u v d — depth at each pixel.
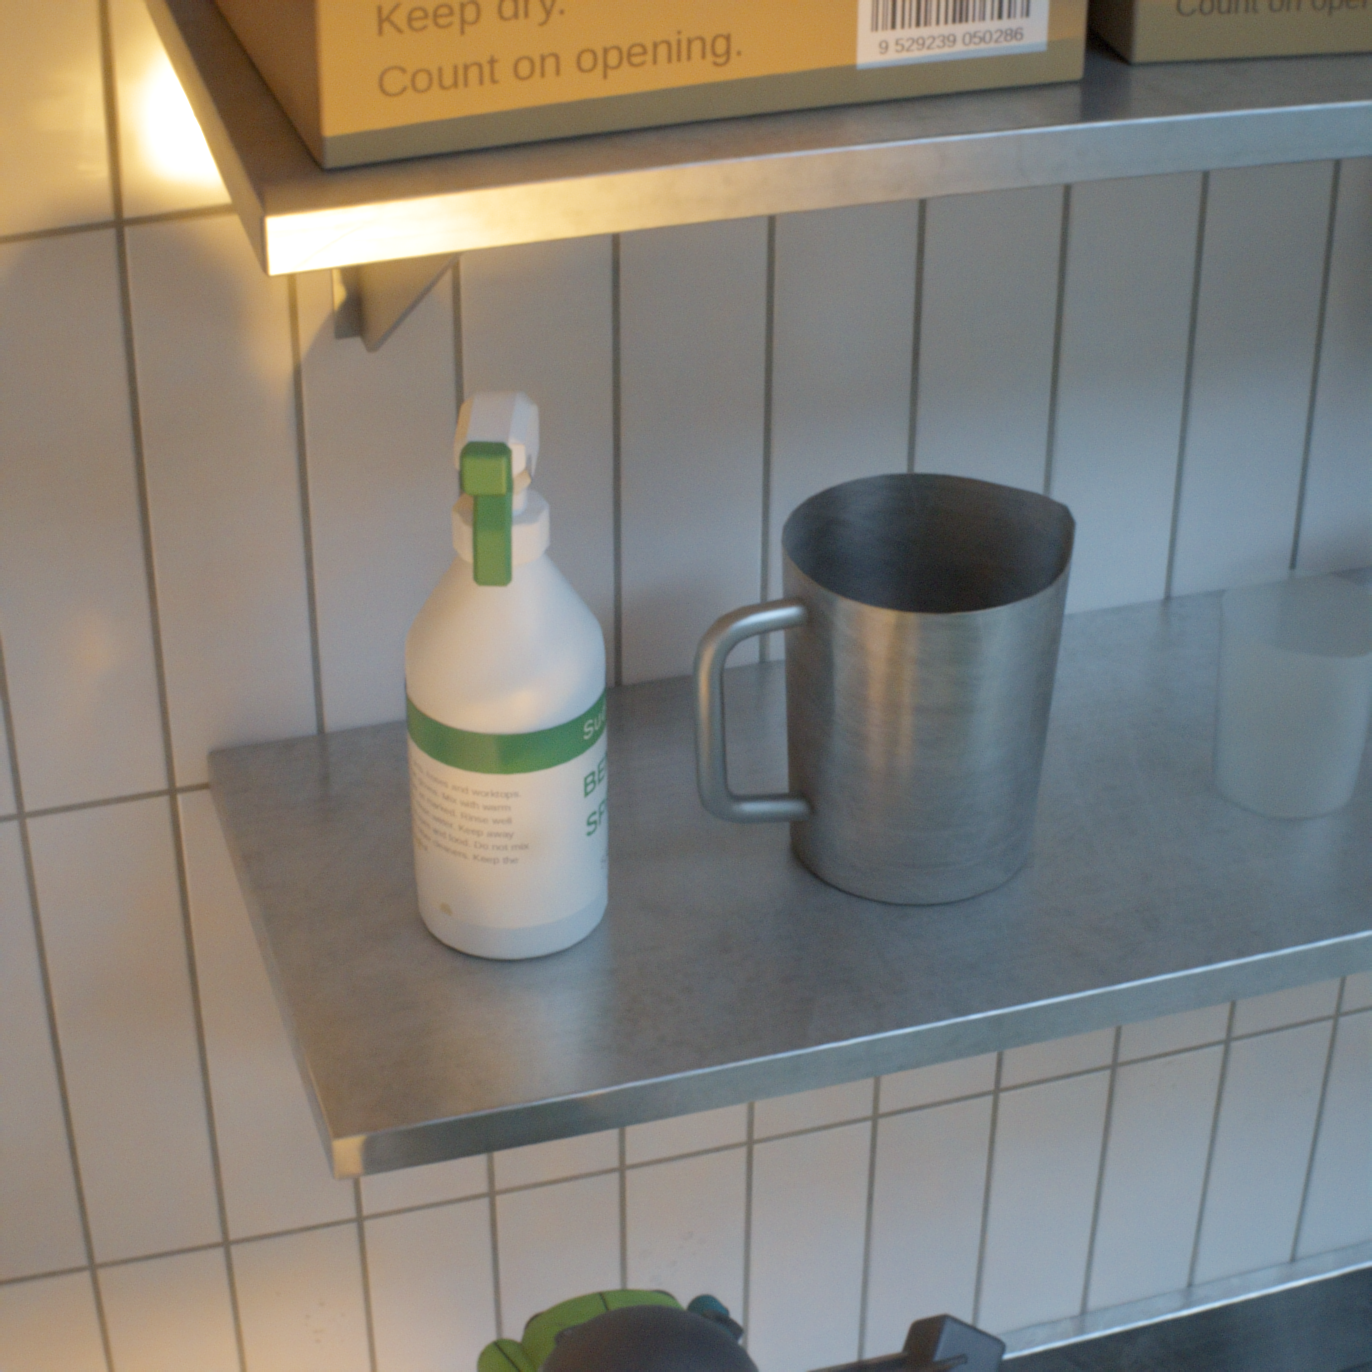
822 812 1.170
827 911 1.173
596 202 0.892
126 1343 1.435
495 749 1.089
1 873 1.270
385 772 1.255
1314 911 1.173
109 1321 1.424
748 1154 1.495
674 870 1.196
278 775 1.252
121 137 1.113
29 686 1.227
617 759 1.265
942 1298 1.597
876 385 1.278
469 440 1.026
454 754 1.095
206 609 1.234
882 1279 1.574
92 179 1.119
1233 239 1.295
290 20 0.895
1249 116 0.946
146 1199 1.390
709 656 1.114
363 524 1.237
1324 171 1.290
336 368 1.195
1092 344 1.301
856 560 1.204
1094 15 0.999
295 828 1.219
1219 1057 1.564
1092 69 0.972
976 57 0.942
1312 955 1.157
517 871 1.118
